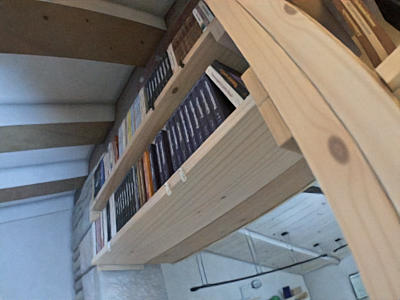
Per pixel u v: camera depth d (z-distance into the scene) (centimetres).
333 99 21.2
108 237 96.1
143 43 105.5
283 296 323.5
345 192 18.6
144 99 91.6
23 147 116.2
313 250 303.8
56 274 171.4
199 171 56.3
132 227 76.2
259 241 268.0
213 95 55.0
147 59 115.6
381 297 13.5
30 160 150.2
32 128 109.6
